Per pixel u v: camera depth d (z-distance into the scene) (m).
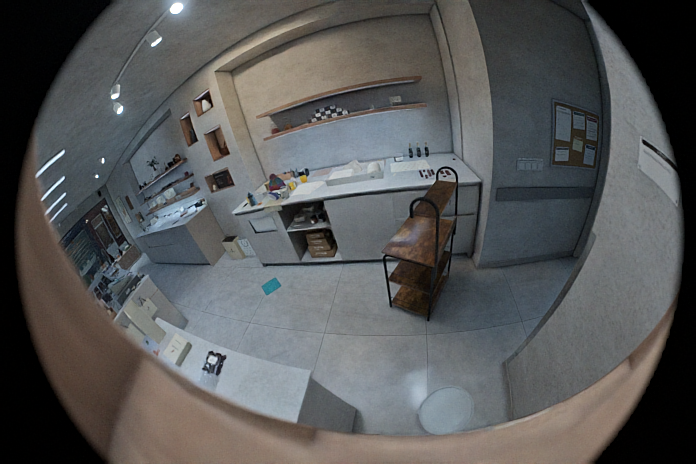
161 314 1.740
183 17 0.542
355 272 2.348
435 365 1.295
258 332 1.891
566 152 1.008
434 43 1.550
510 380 0.912
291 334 1.820
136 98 1.236
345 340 1.673
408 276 1.643
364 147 2.535
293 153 2.729
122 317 1.185
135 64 0.654
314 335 1.772
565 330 0.508
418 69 1.809
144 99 1.429
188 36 0.853
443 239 1.425
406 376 1.289
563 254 1.578
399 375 1.310
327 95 1.936
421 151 2.426
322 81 2.080
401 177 1.936
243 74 2.056
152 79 1.143
